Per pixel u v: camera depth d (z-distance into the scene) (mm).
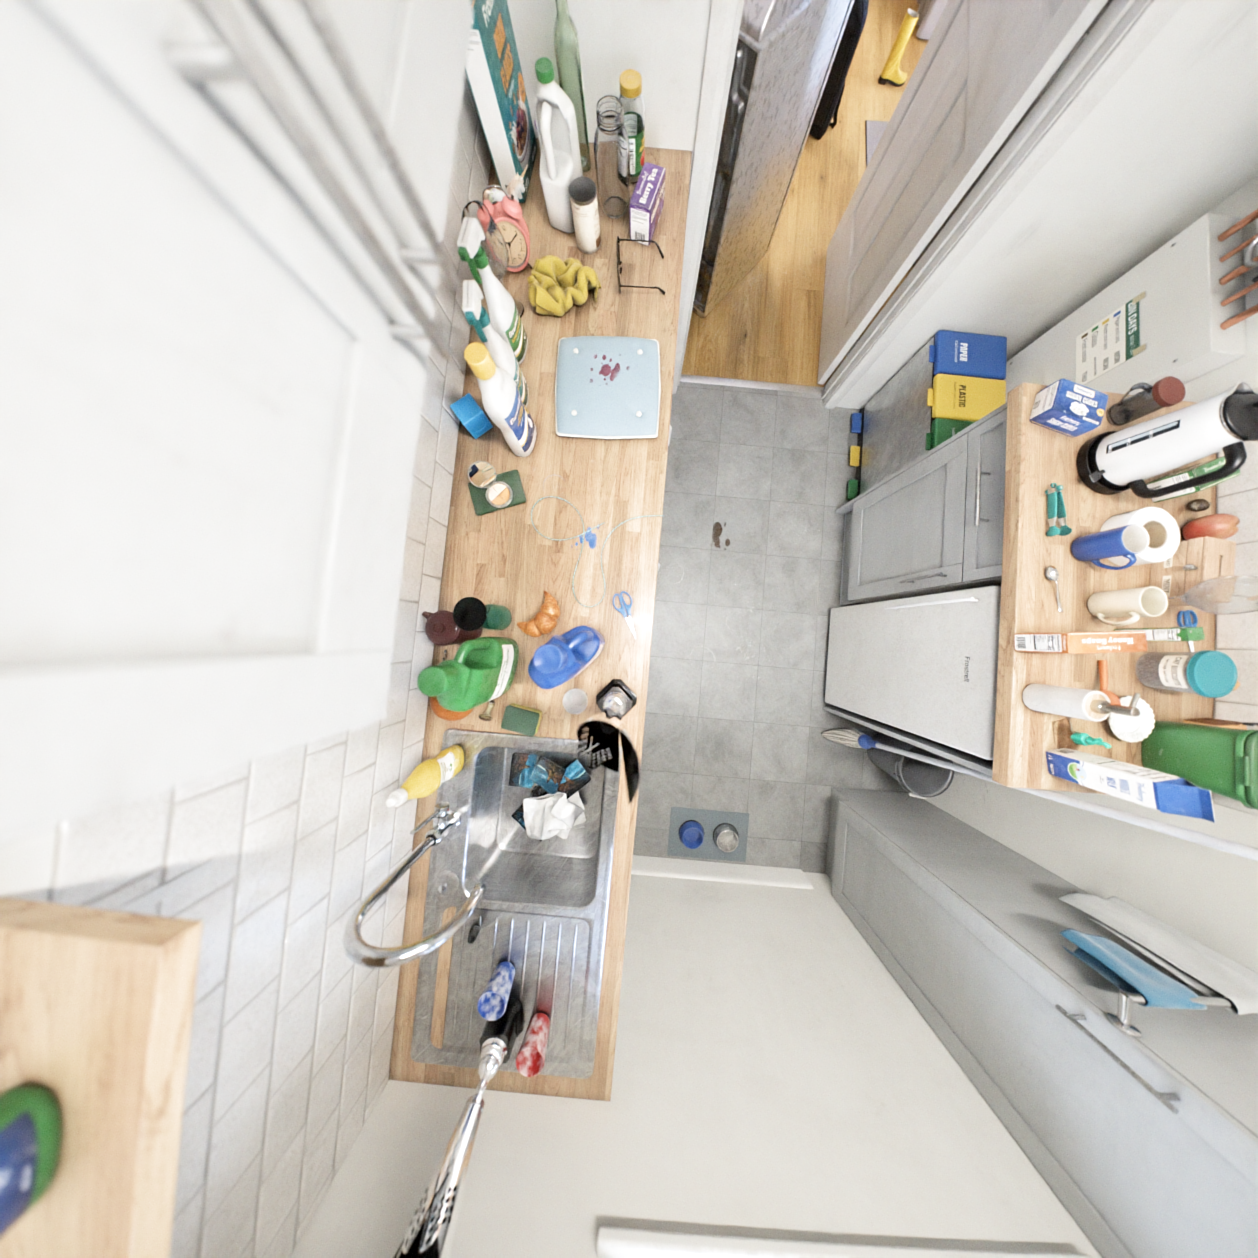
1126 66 679
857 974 1171
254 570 191
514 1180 665
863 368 1519
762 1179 692
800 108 1219
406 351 282
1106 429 861
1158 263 920
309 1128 579
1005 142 1343
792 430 1793
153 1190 244
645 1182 677
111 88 124
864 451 1715
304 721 222
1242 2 598
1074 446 859
